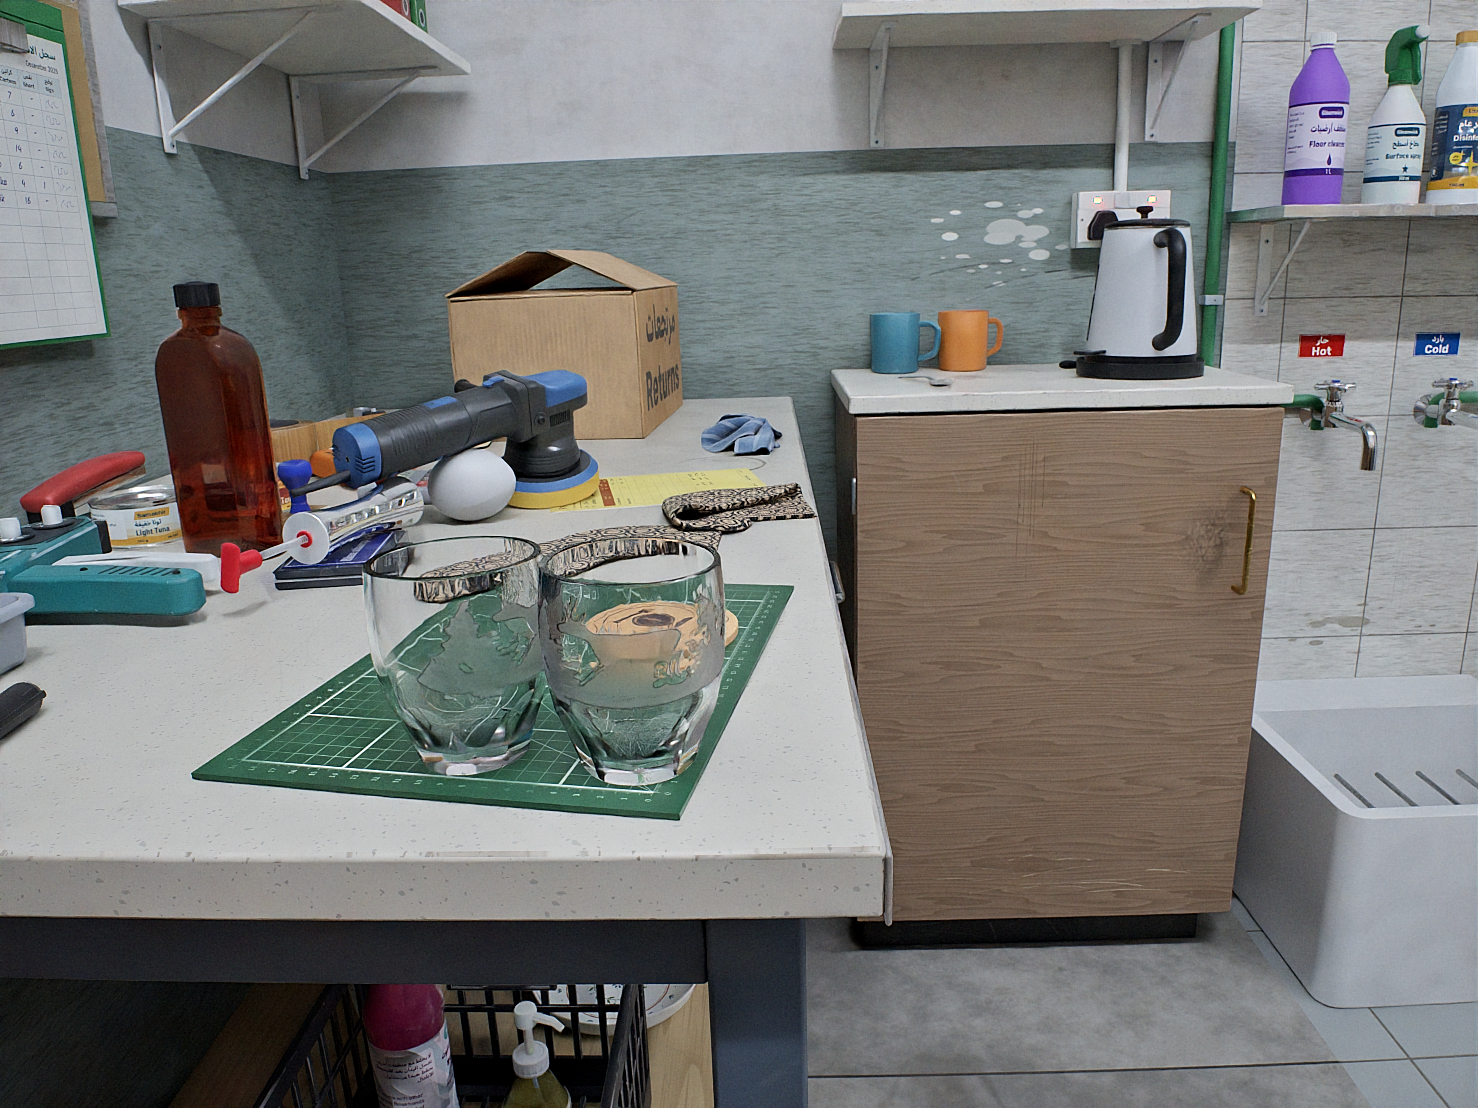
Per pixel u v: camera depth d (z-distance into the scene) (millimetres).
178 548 848
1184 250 1358
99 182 1057
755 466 1117
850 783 424
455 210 1689
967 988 1560
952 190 1661
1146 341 1444
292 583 718
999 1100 1342
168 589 635
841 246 1689
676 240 1693
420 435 842
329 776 436
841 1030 1483
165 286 1208
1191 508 1400
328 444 1171
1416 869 1403
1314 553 1798
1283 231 1660
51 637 635
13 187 907
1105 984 1554
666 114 1643
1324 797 1452
